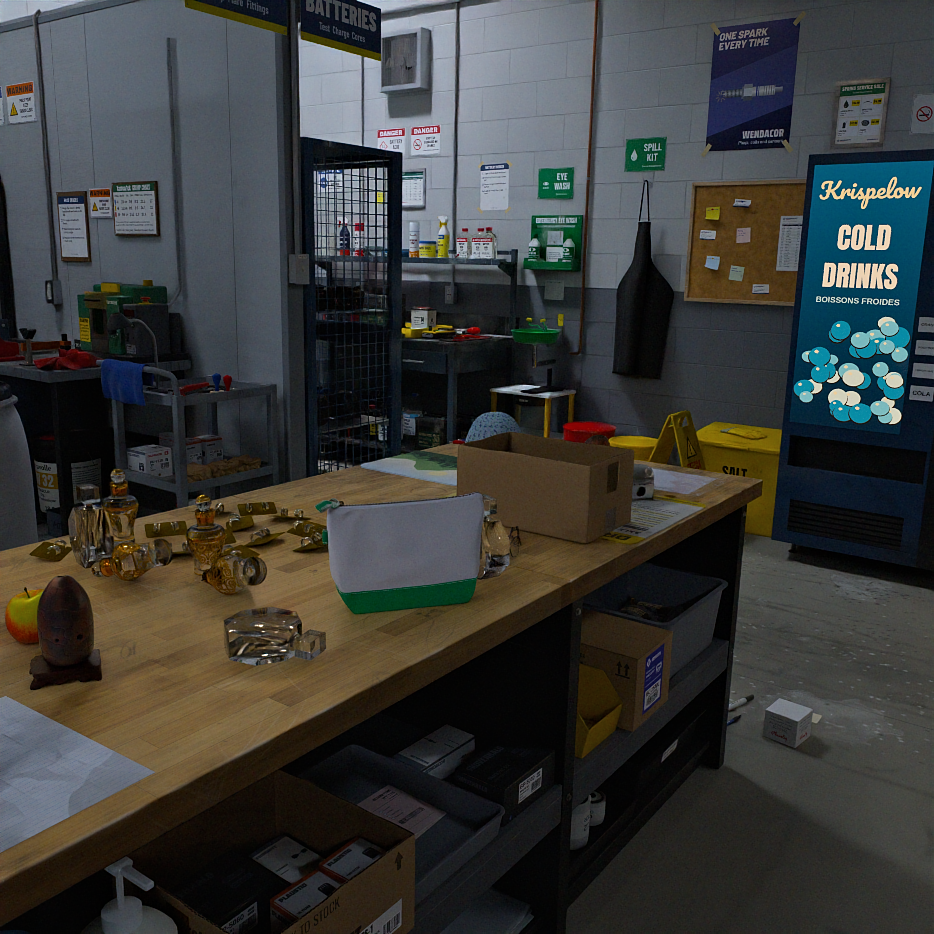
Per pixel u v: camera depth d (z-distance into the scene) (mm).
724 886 2048
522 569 1680
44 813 920
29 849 865
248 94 3535
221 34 3567
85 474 4012
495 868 1581
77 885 1440
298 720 1116
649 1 5025
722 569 2415
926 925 1940
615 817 2152
